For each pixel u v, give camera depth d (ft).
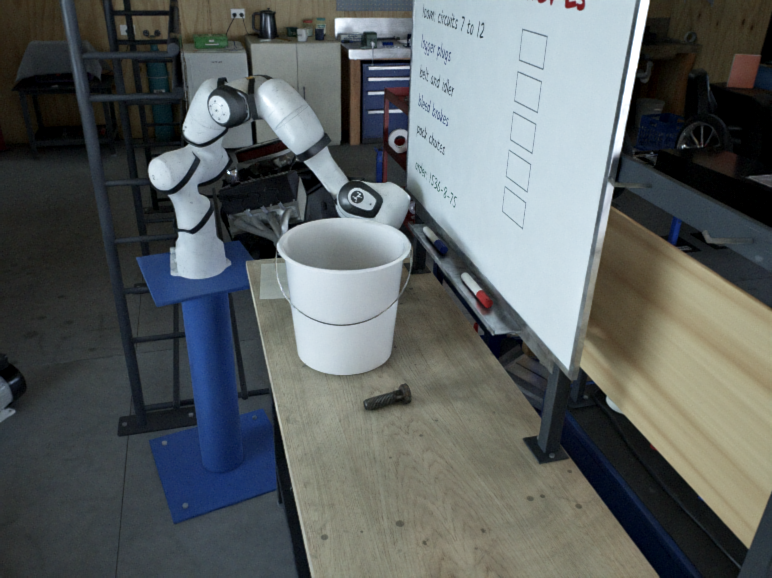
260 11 19.026
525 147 3.822
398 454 4.040
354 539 3.465
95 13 18.562
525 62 3.720
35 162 18.113
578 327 3.452
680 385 3.496
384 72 19.687
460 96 4.671
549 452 4.073
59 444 8.350
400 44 20.092
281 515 7.437
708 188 13.035
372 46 18.809
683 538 3.616
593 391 4.732
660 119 21.079
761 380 2.967
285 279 6.019
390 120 20.397
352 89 19.626
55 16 18.338
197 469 7.975
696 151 14.230
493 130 4.210
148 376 9.661
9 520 7.269
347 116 21.598
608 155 3.046
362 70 19.549
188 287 6.593
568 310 3.545
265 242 12.510
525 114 3.782
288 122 5.420
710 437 3.319
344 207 5.487
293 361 4.880
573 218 3.403
